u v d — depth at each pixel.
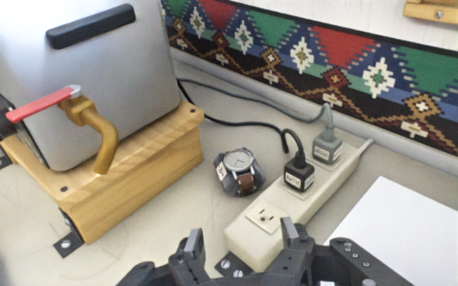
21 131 0.337
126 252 0.389
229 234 0.359
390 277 0.145
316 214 0.408
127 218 0.425
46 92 0.303
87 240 0.394
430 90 0.412
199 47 0.676
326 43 0.474
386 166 0.460
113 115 0.361
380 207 0.407
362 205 0.411
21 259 0.394
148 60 0.366
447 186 0.428
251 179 0.419
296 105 0.571
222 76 0.671
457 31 0.365
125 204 0.414
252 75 0.609
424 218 0.392
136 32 0.343
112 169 0.366
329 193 0.414
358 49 0.447
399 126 0.462
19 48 0.276
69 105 0.296
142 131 0.408
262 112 0.574
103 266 0.378
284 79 0.561
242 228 0.362
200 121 0.438
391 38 0.412
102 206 0.390
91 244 0.401
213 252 0.380
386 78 0.441
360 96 0.479
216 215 0.417
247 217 0.370
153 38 0.360
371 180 0.443
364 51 0.443
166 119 0.423
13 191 0.477
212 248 0.384
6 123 0.337
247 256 0.350
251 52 0.582
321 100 0.530
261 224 0.361
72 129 0.334
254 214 0.371
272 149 0.501
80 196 0.351
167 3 0.677
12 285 0.372
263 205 0.380
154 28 0.356
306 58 0.510
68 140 0.336
